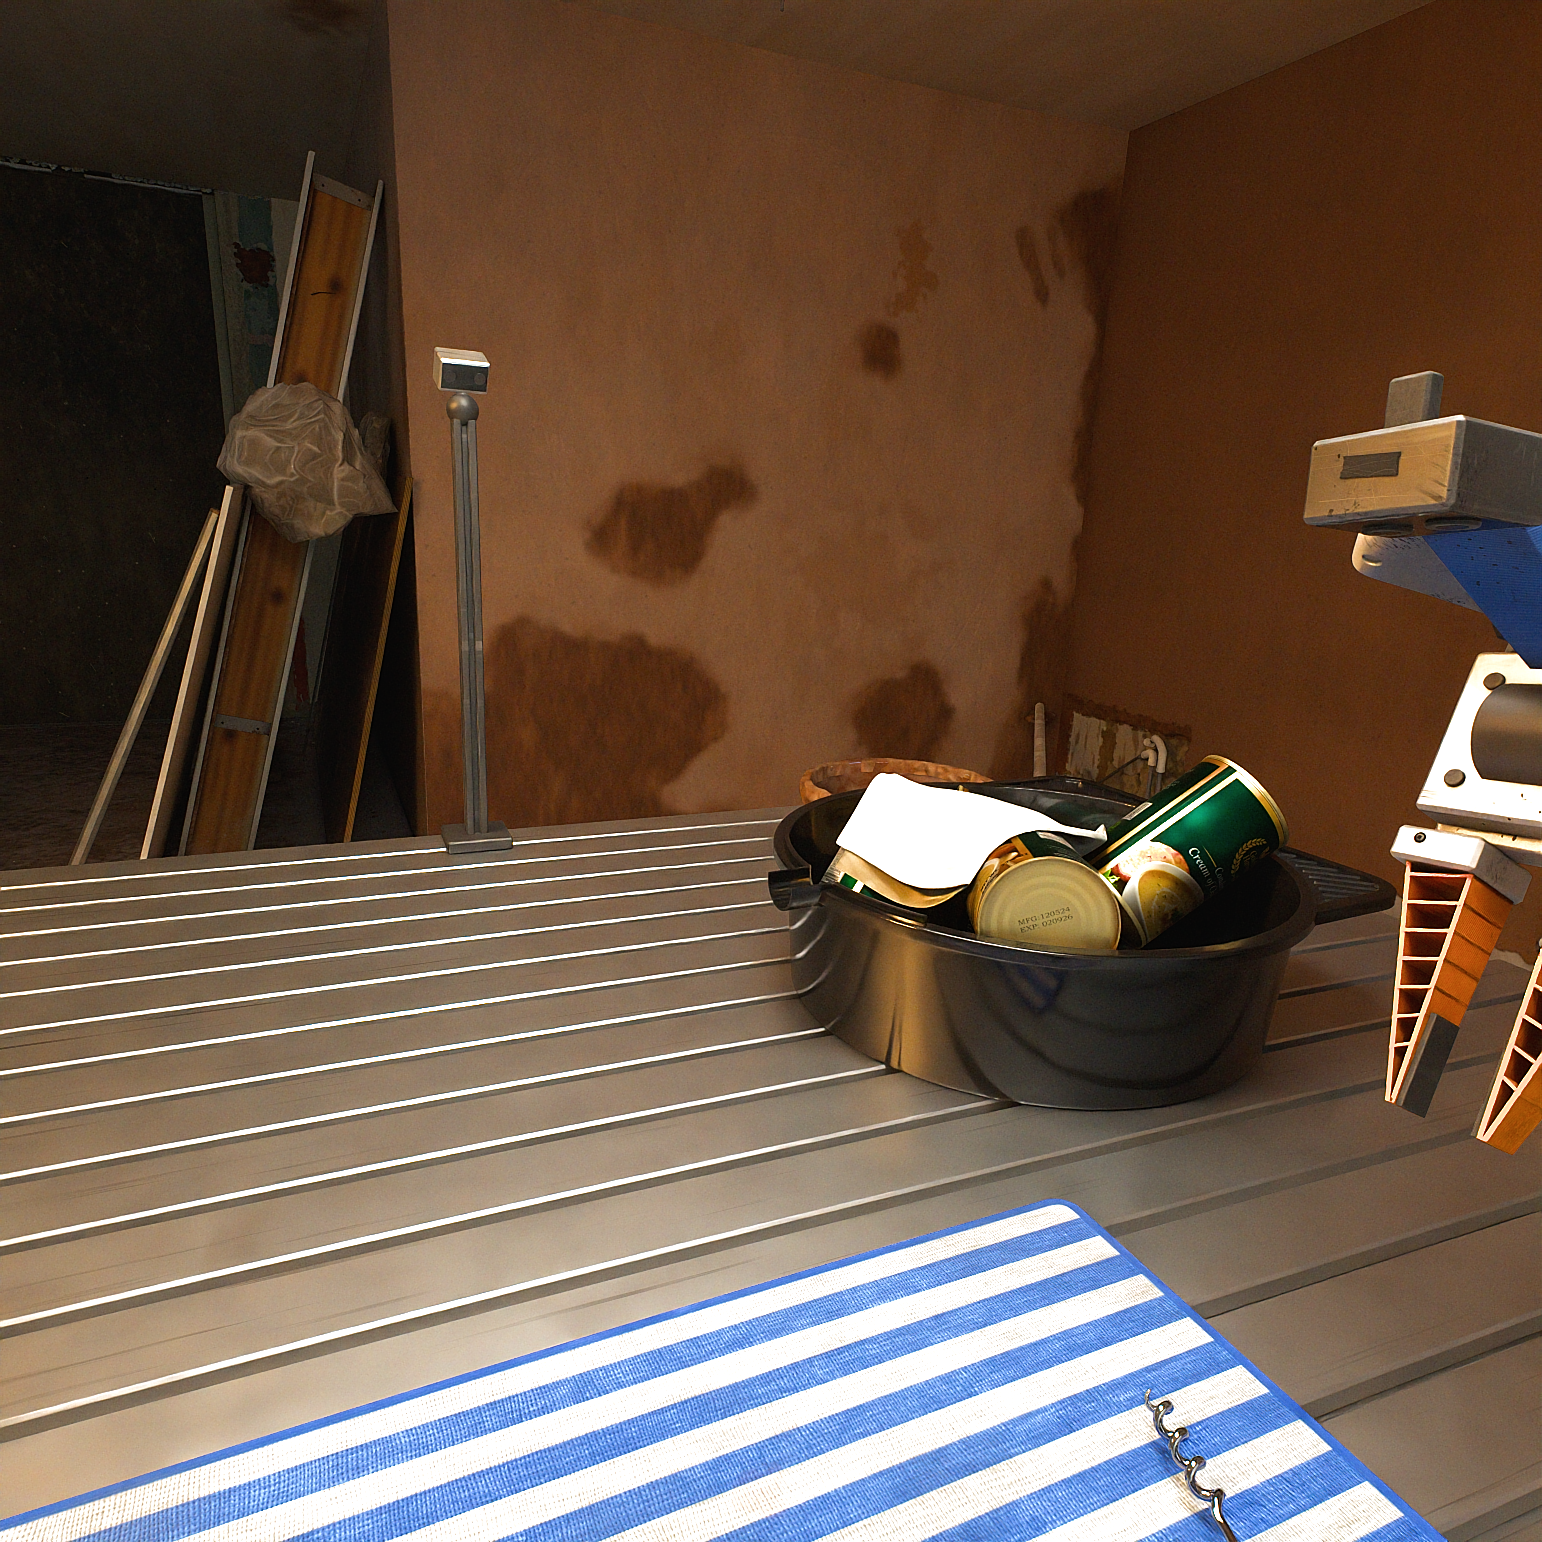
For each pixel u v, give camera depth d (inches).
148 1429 15.15
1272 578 122.89
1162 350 135.93
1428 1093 13.55
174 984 28.17
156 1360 16.30
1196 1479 14.81
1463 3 100.73
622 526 124.40
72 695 196.63
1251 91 121.92
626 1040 26.12
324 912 33.20
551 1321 17.26
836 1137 22.62
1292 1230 20.26
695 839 41.71
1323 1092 25.28
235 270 190.06
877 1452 14.97
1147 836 28.17
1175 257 133.17
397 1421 15.17
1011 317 138.62
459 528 36.91
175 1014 26.61
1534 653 13.15
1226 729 130.28
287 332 117.07
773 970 30.34
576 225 114.49
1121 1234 20.42
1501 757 13.18
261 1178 20.52
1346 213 112.16
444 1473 14.42
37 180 177.32
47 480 187.35
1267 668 124.27
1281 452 120.81
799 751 141.56
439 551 116.82
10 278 178.88
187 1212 19.77
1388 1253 20.21
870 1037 25.54
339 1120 22.68
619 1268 18.67
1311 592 118.38
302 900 34.09
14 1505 14.04
